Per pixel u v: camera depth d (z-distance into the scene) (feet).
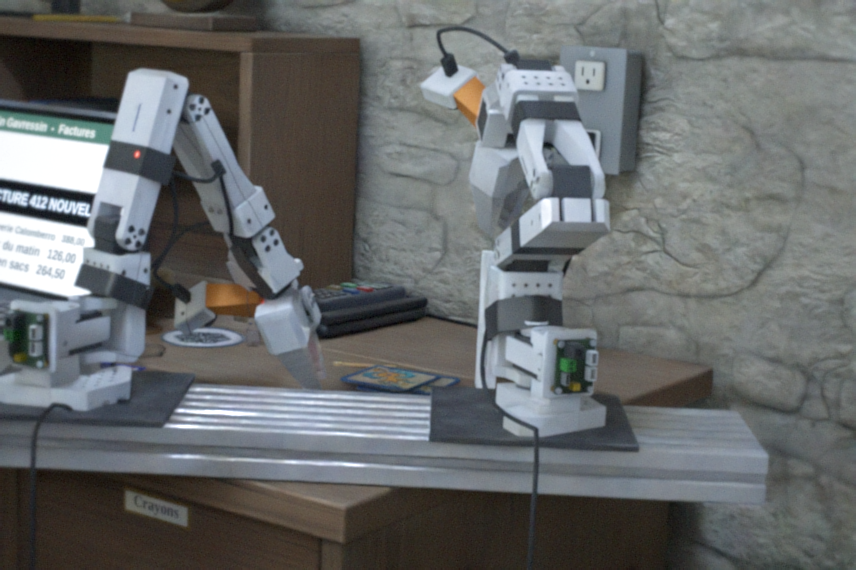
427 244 6.335
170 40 6.043
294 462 4.083
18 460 4.094
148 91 4.251
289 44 5.991
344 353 5.616
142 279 4.255
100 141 5.831
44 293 5.840
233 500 4.132
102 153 5.813
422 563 4.438
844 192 5.384
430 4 6.191
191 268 6.963
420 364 5.479
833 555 5.536
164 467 4.090
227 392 4.452
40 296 5.849
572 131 4.076
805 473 5.551
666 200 5.738
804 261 5.494
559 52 5.907
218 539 4.358
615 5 5.755
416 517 4.380
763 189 5.536
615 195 5.841
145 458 4.087
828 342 5.480
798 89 5.434
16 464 4.096
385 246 6.451
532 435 4.046
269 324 4.601
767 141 5.514
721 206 5.630
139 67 6.996
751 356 5.625
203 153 4.367
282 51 5.964
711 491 4.074
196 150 4.459
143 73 4.292
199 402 4.303
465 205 6.233
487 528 4.705
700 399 5.773
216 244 6.866
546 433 4.056
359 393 4.480
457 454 4.070
